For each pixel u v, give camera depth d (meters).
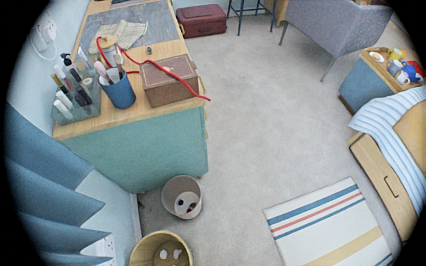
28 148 0.228
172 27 0.795
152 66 0.535
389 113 0.933
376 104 1.006
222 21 2.000
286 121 1.482
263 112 1.525
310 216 1.105
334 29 1.363
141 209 1.116
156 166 0.867
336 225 1.073
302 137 1.406
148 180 0.970
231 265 0.971
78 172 0.333
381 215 1.098
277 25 2.222
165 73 0.519
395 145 0.934
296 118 1.499
